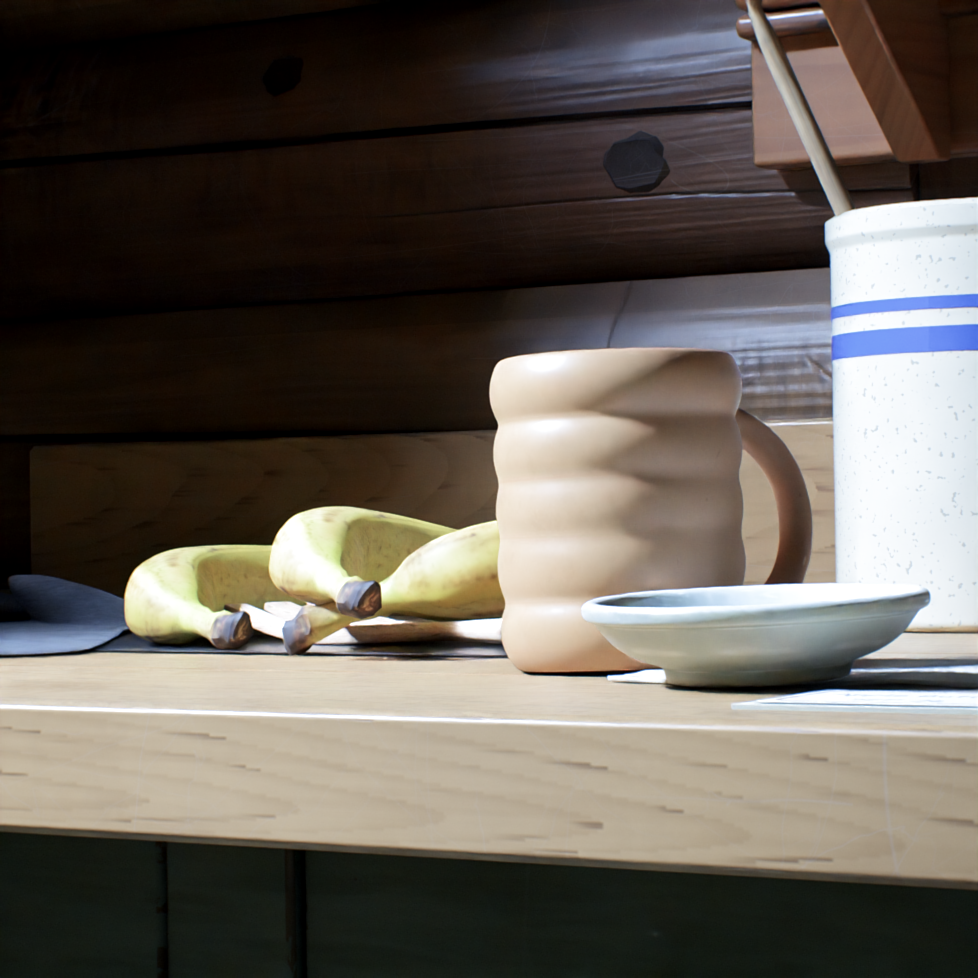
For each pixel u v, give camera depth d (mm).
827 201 1342
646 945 711
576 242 1421
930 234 1109
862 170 1329
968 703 680
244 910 775
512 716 697
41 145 1594
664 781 672
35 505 1543
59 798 772
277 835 733
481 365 1443
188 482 1487
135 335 1577
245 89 1520
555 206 1418
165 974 794
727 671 771
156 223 1557
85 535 1524
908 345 1115
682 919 705
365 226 1481
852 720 656
